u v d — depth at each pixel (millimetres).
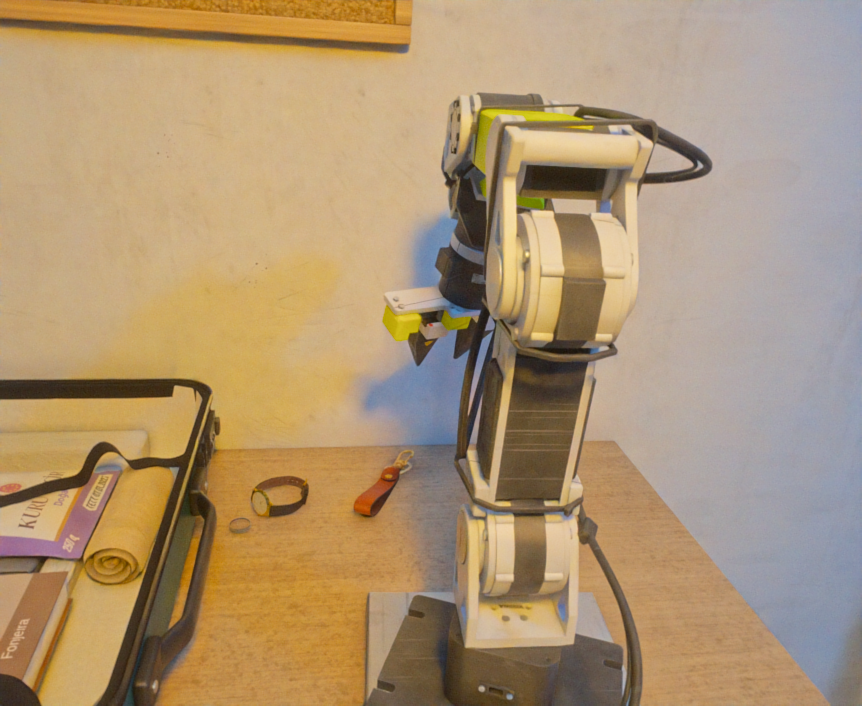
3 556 623
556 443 452
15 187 739
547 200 554
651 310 902
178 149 749
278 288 820
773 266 905
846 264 919
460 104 531
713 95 811
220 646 582
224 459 858
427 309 622
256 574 667
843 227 899
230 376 852
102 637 575
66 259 774
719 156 839
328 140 768
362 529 742
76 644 567
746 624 640
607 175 403
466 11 740
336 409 889
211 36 714
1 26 684
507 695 486
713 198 858
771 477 1033
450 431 925
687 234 871
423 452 901
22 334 797
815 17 795
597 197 411
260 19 699
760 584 1110
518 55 764
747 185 858
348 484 821
